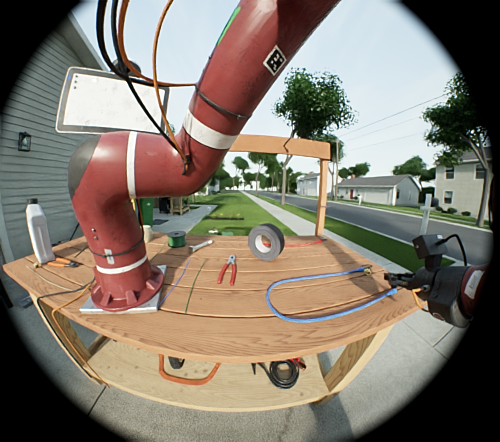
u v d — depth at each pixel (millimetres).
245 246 655
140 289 264
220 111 164
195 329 216
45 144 1048
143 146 189
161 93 271
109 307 196
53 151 1201
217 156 238
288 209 7965
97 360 341
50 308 252
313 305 275
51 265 266
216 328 224
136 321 204
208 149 215
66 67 957
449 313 69
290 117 8342
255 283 378
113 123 217
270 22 87
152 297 266
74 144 1561
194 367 466
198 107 165
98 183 160
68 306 169
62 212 1456
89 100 171
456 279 79
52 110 1016
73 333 311
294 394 336
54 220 1306
